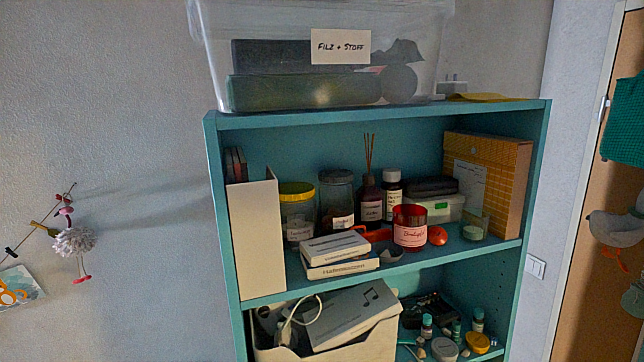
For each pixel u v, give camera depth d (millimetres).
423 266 571
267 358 529
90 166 786
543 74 1165
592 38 1000
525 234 634
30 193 761
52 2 683
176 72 792
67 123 748
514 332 1435
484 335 730
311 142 674
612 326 1038
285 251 618
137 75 767
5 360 842
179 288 942
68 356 891
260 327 726
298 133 660
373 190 678
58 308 849
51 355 876
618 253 897
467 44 1034
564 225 1157
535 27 1101
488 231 668
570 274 1151
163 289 927
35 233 786
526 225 627
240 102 441
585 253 1092
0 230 762
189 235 909
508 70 1113
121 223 843
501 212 629
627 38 910
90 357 911
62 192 782
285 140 655
